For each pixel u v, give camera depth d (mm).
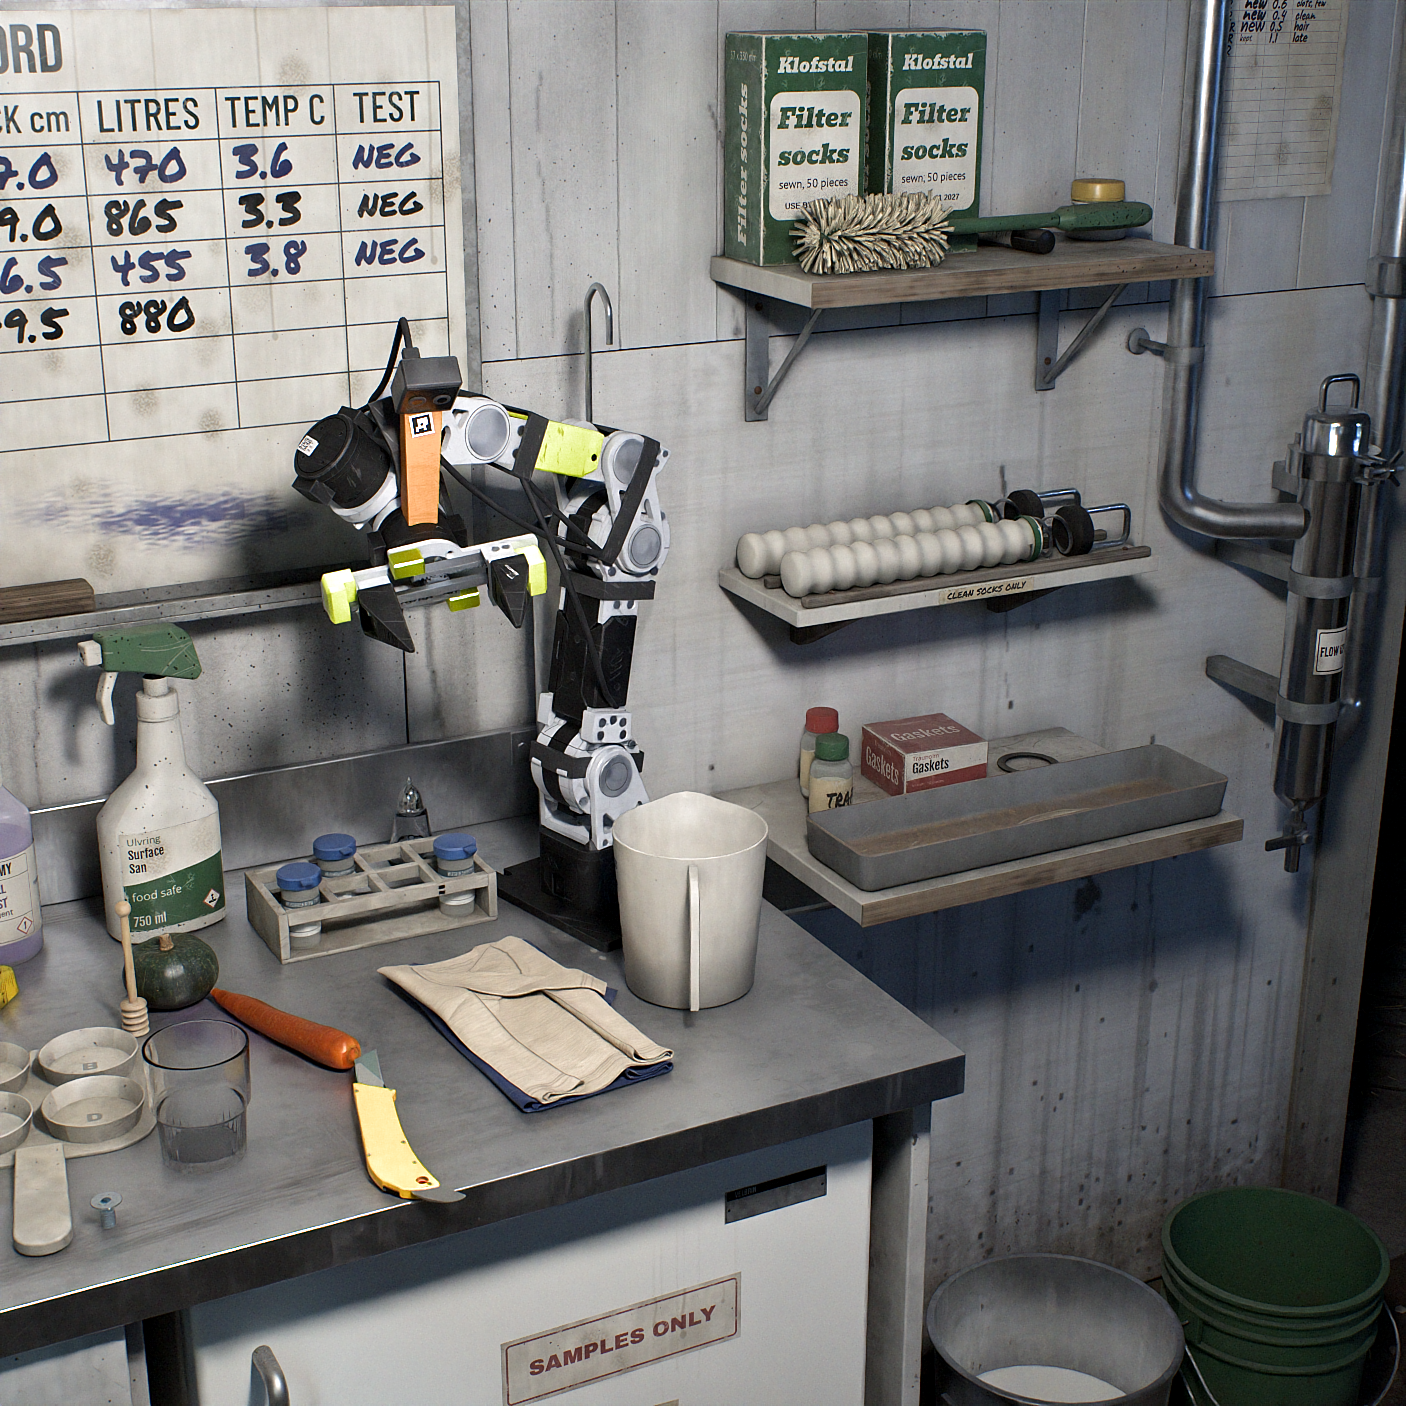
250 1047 1640
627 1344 1626
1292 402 2392
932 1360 2565
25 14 1656
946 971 2407
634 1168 1518
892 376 2138
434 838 1909
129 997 1650
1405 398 2457
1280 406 2385
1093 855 2043
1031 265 1946
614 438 1731
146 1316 1372
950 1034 2439
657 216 1968
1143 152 2196
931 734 2188
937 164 1979
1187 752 2478
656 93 1931
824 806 2082
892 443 2162
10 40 1656
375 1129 1494
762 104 1886
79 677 1846
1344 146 2315
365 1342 1515
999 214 2138
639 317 1990
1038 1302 2491
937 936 2386
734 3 1940
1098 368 2253
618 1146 1506
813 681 2205
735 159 1947
